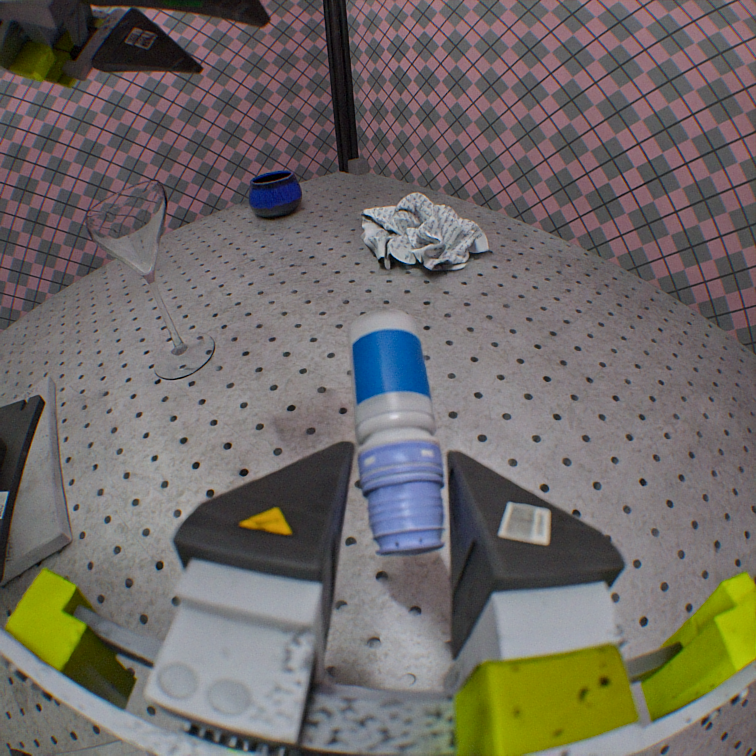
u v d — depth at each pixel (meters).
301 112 0.564
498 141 0.426
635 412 0.235
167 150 0.463
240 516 0.064
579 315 0.318
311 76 0.528
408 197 0.407
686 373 0.257
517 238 0.433
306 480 0.083
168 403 0.271
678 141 0.239
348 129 0.618
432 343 0.300
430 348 0.296
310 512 0.069
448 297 0.344
